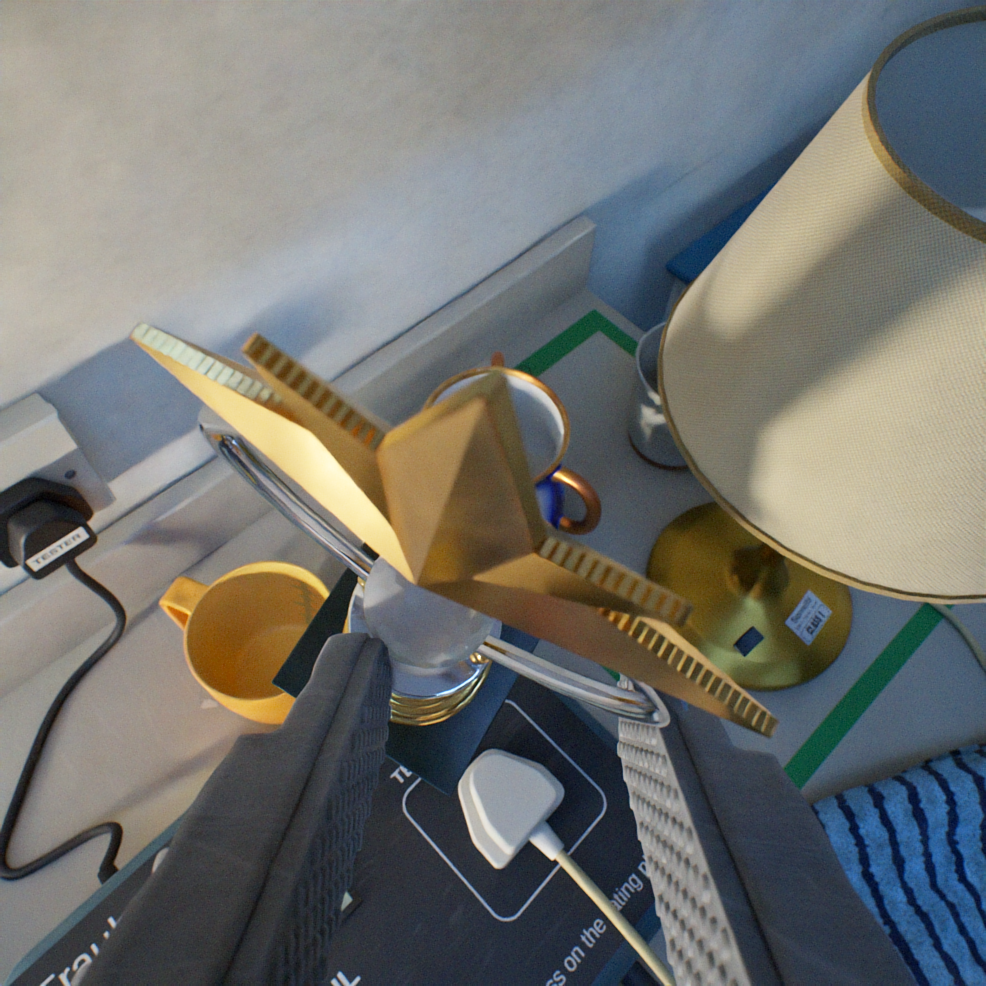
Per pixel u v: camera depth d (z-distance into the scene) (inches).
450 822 17.10
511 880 16.61
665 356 16.18
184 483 21.96
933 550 13.26
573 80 23.32
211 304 19.14
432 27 18.61
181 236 17.41
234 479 22.46
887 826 19.64
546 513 22.87
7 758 21.00
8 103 13.65
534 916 16.31
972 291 10.80
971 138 15.29
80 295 16.66
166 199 16.62
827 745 21.86
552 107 23.41
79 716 21.56
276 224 18.98
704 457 14.83
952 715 22.43
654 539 24.78
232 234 18.29
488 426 2.10
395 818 17.11
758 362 13.44
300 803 4.21
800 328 12.63
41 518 17.24
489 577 3.34
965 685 22.87
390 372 24.46
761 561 21.79
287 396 2.96
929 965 18.91
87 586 20.25
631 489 25.65
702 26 26.24
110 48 14.17
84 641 22.56
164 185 16.40
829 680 22.77
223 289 19.10
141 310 17.90
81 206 15.52
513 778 16.54
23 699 21.74
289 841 3.93
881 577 13.82
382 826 17.02
